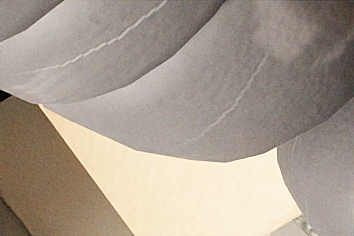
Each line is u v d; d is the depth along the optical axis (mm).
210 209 149
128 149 169
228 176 134
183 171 150
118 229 469
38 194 476
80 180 483
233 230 146
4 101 505
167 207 169
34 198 474
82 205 475
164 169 158
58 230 466
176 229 172
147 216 184
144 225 190
